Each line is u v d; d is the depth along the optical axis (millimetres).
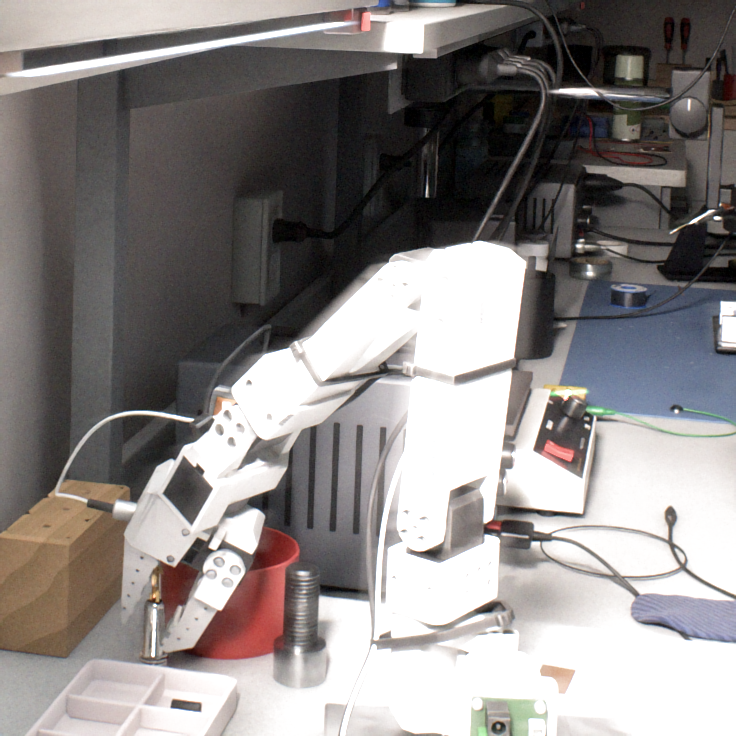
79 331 1156
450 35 1203
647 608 1168
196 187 1591
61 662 950
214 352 1224
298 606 929
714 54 1965
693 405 1733
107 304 1149
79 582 969
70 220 1259
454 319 764
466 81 1439
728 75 4953
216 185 1661
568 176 2619
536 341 1918
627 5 5193
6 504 1164
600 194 2982
